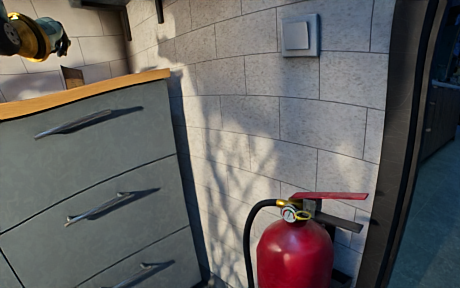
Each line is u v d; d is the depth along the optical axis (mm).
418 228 1559
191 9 535
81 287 751
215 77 618
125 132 659
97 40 752
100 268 780
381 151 434
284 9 395
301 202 490
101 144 625
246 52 513
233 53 537
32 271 609
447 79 2283
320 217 485
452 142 3573
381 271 581
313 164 559
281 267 512
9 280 561
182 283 1061
